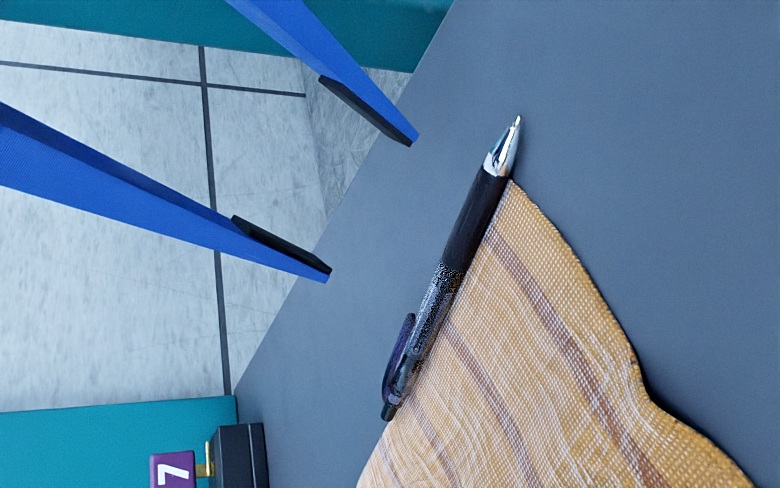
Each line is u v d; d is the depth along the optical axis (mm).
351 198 343
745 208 136
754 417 133
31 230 649
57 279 635
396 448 284
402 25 477
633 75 165
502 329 213
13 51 743
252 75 853
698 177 146
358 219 333
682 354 149
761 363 132
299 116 847
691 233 148
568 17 188
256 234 169
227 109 811
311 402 398
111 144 729
